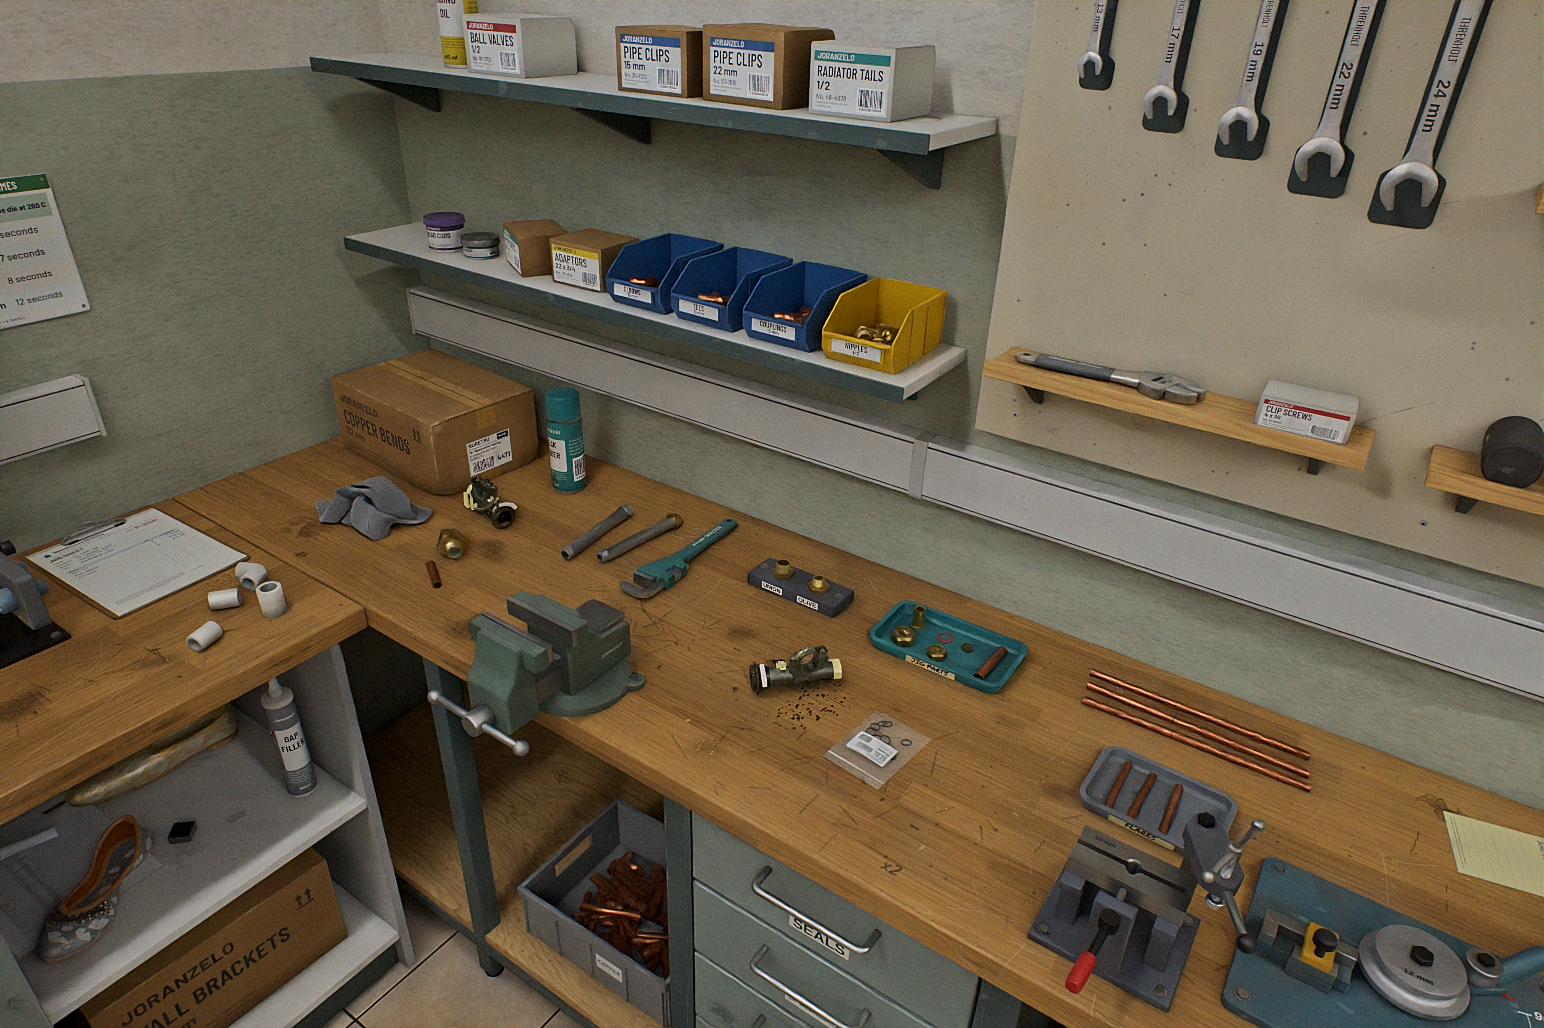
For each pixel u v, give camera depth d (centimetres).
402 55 181.4
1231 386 122.4
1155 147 116.6
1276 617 133.9
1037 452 144.8
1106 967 99.6
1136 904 98.7
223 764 179.3
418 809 214.4
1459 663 119.0
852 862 112.9
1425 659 121.1
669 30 134.0
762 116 125.8
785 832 116.5
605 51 161.1
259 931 171.4
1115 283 125.6
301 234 188.6
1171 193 117.6
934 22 128.6
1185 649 143.7
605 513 182.6
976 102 129.6
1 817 118.4
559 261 164.5
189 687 135.9
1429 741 128.7
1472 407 108.6
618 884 195.4
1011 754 129.5
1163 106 114.3
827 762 127.1
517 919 190.6
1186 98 112.6
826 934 115.7
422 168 199.0
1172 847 115.4
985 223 135.5
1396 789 126.1
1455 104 99.0
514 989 192.8
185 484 184.8
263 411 193.2
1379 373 112.5
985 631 150.1
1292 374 117.9
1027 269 131.6
